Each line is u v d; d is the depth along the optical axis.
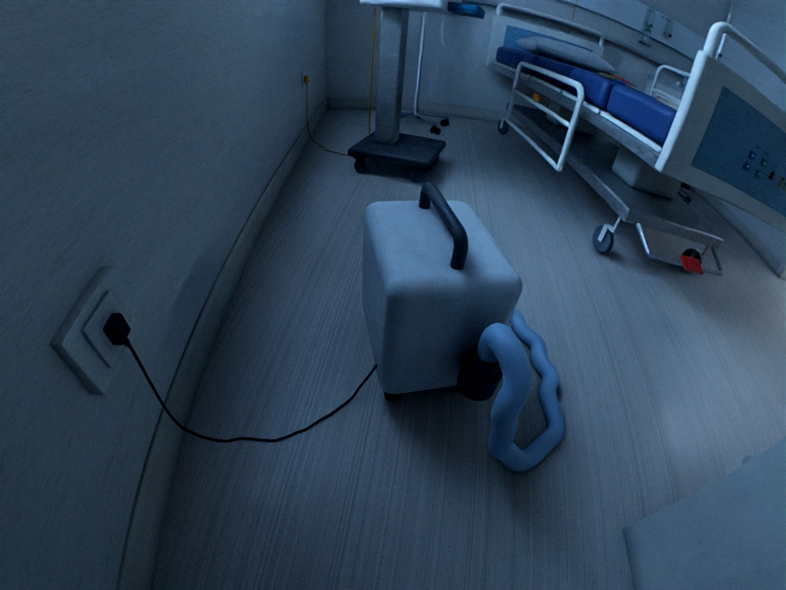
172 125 0.557
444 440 0.754
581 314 1.041
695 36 1.456
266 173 1.243
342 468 0.703
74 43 0.239
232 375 0.827
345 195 1.423
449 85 2.312
